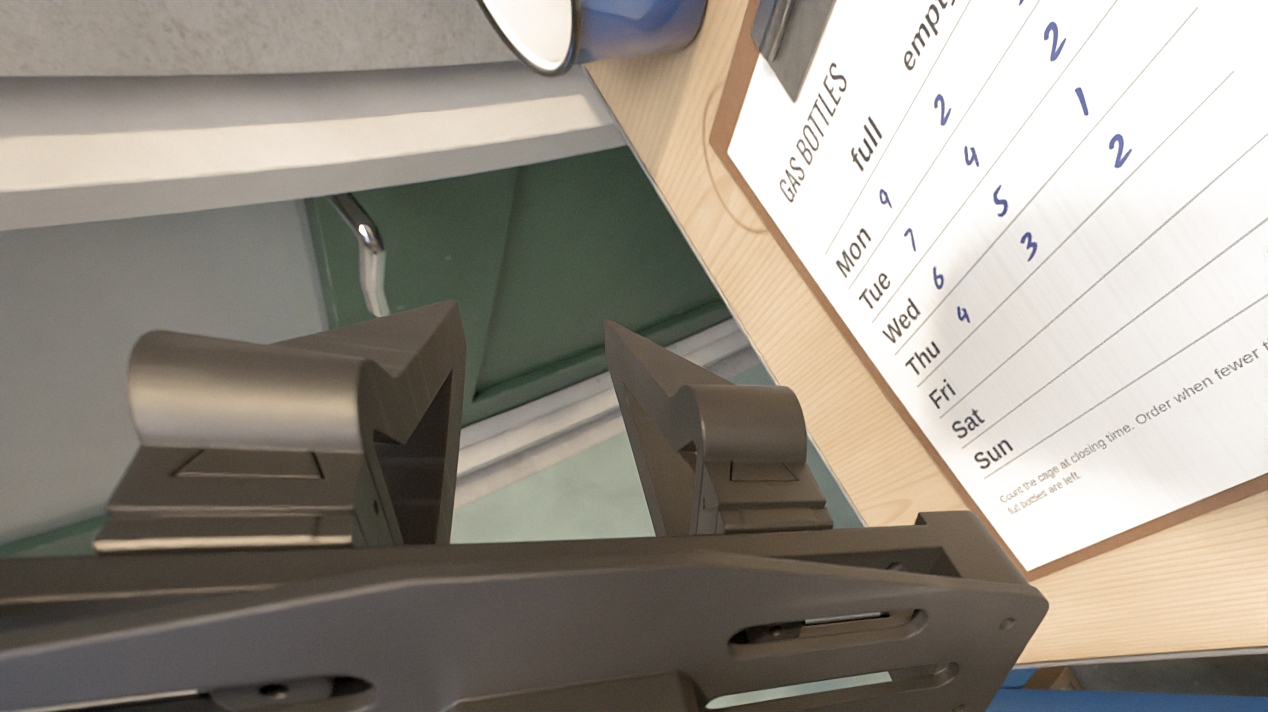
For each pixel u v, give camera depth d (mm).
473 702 80
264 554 82
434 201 646
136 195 415
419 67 496
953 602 101
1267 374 271
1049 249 296
